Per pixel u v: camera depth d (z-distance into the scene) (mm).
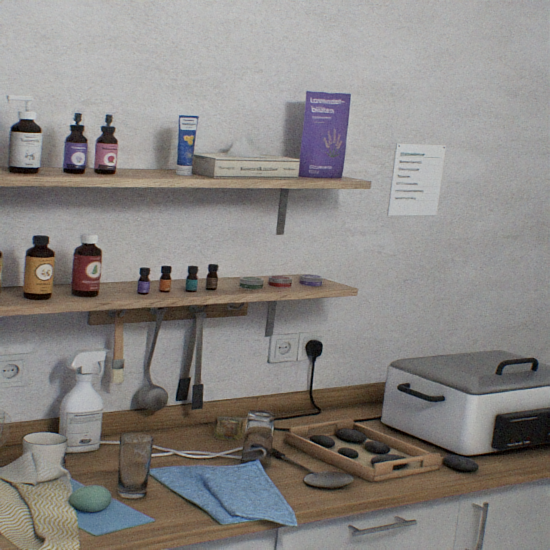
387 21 3110
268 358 3138
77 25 2638
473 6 3261
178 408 2998
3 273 2674
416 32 3172
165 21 2755
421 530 2764
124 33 2705
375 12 3082
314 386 3253
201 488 2566
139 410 2936
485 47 3319
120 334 2809
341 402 3296
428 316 3431
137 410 2933
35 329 2749
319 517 2522
